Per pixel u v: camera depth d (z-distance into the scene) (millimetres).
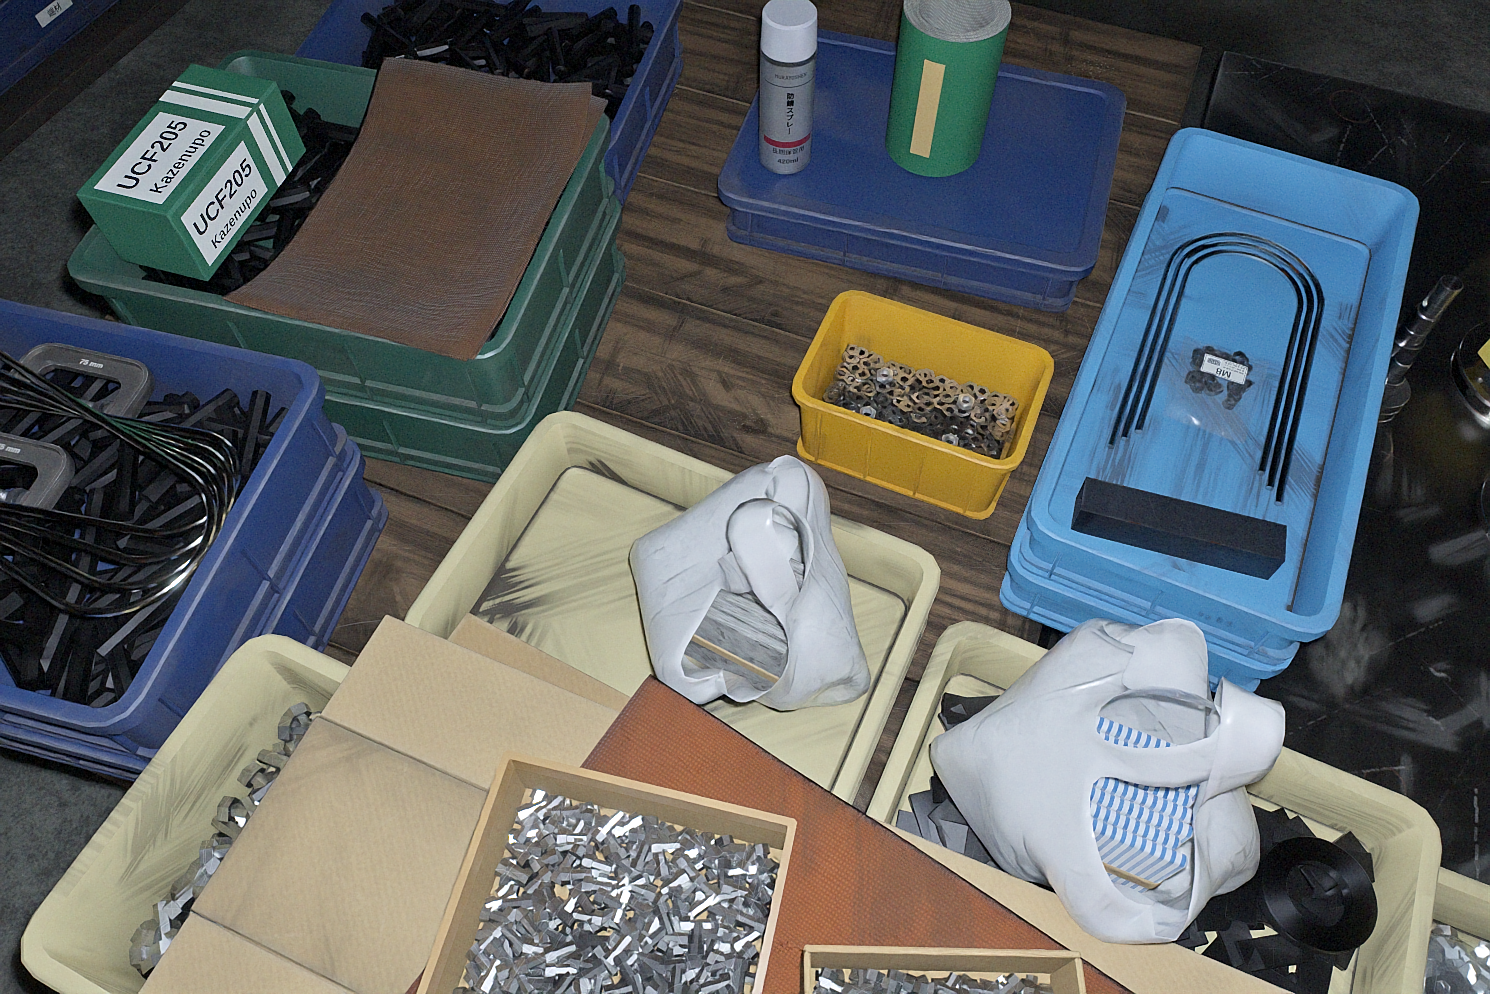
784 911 780
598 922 752
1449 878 948
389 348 1056
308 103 1311
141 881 886
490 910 754
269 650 917
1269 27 2689
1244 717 683
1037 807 780
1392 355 1358
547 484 1141
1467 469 1273
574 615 1079
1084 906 749
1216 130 1580
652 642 908
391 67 1244
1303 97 1617
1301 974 887
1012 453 1158
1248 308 1269
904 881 791
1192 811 800
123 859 856
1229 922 909
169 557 906
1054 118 1450
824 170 1400
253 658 917
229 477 946
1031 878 827
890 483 1253
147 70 2621
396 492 1263
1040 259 1314
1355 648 1156
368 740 851
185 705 938
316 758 844
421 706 865
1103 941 760
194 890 903
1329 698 1127
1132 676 881
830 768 997
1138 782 733
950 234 1336
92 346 1083
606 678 1044
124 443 1030
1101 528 1095
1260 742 684
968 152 1370
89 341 1076
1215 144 1300
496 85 1226
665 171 1541
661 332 1387
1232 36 2671
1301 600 1044
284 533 1036
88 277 1091
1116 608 1073
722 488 970
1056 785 773
